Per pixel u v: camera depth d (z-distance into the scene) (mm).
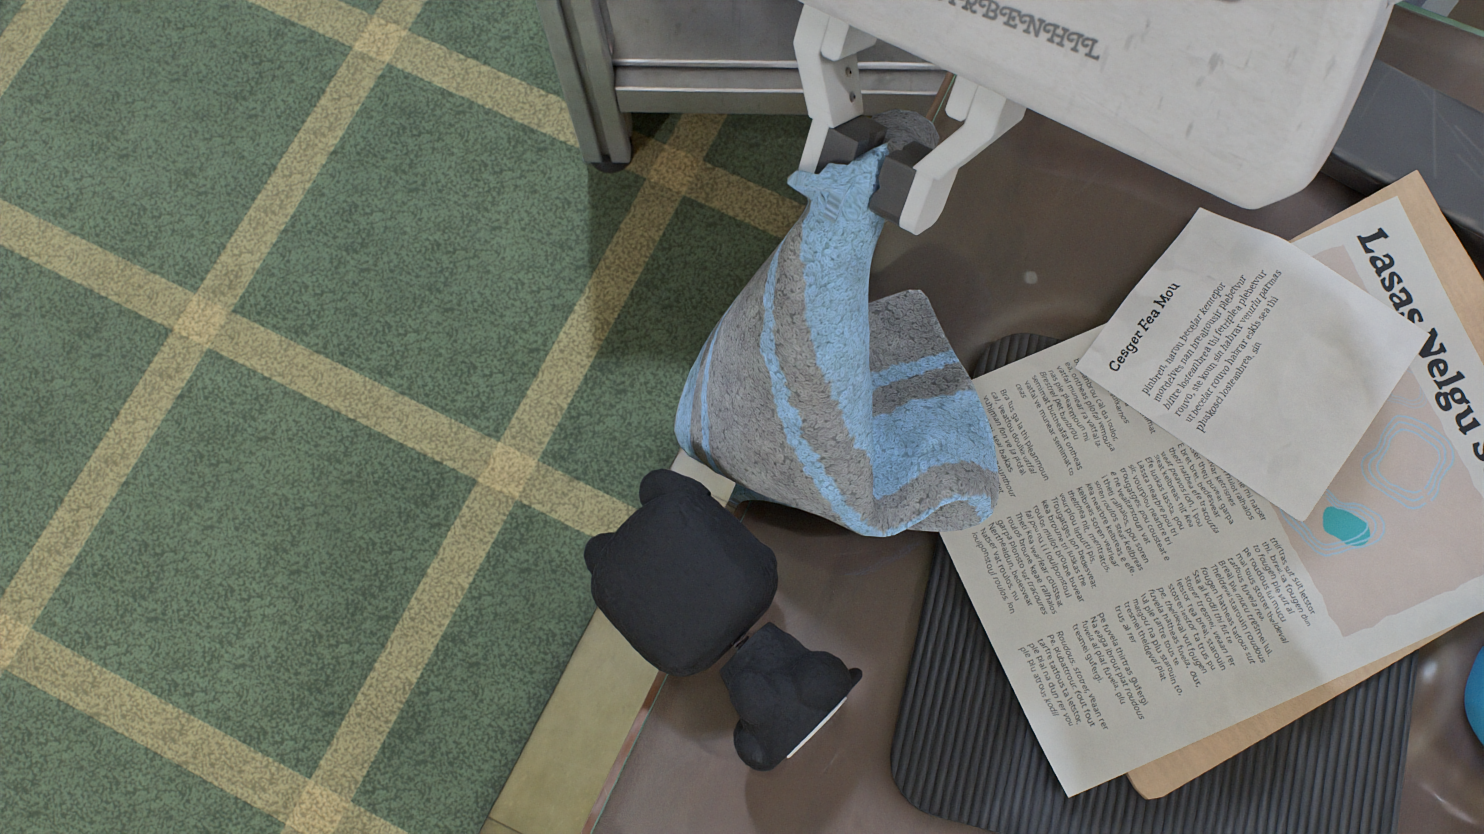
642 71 1047
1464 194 504
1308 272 504
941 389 495
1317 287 503
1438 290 500
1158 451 490
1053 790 463
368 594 1078
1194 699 465
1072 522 484
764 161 1175
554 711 1052
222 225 1173
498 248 1159
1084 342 503
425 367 1131
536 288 1148
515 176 1178
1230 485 486
